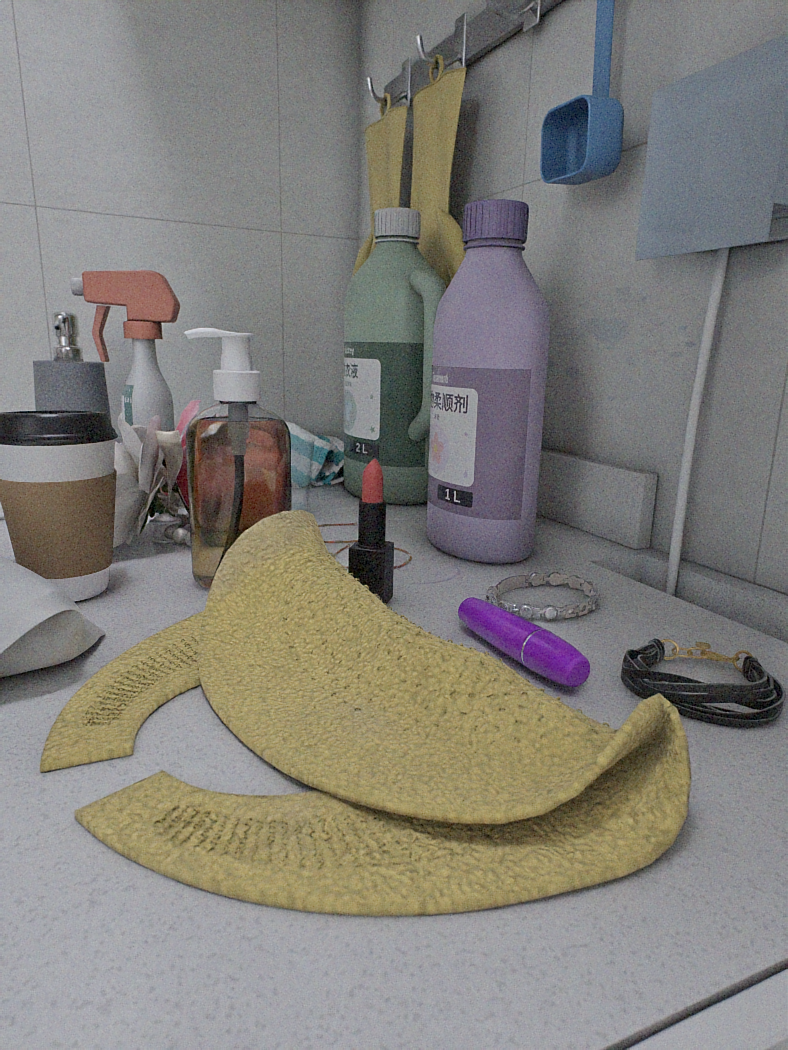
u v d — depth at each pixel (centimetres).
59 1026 16.0
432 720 27.2
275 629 34.2
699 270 49.7
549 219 63.8
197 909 19.2
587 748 24.1
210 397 98.8
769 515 46.3
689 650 35.1
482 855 20.9
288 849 21.1
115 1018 16.2
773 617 44.4
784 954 18.3
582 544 56.2
